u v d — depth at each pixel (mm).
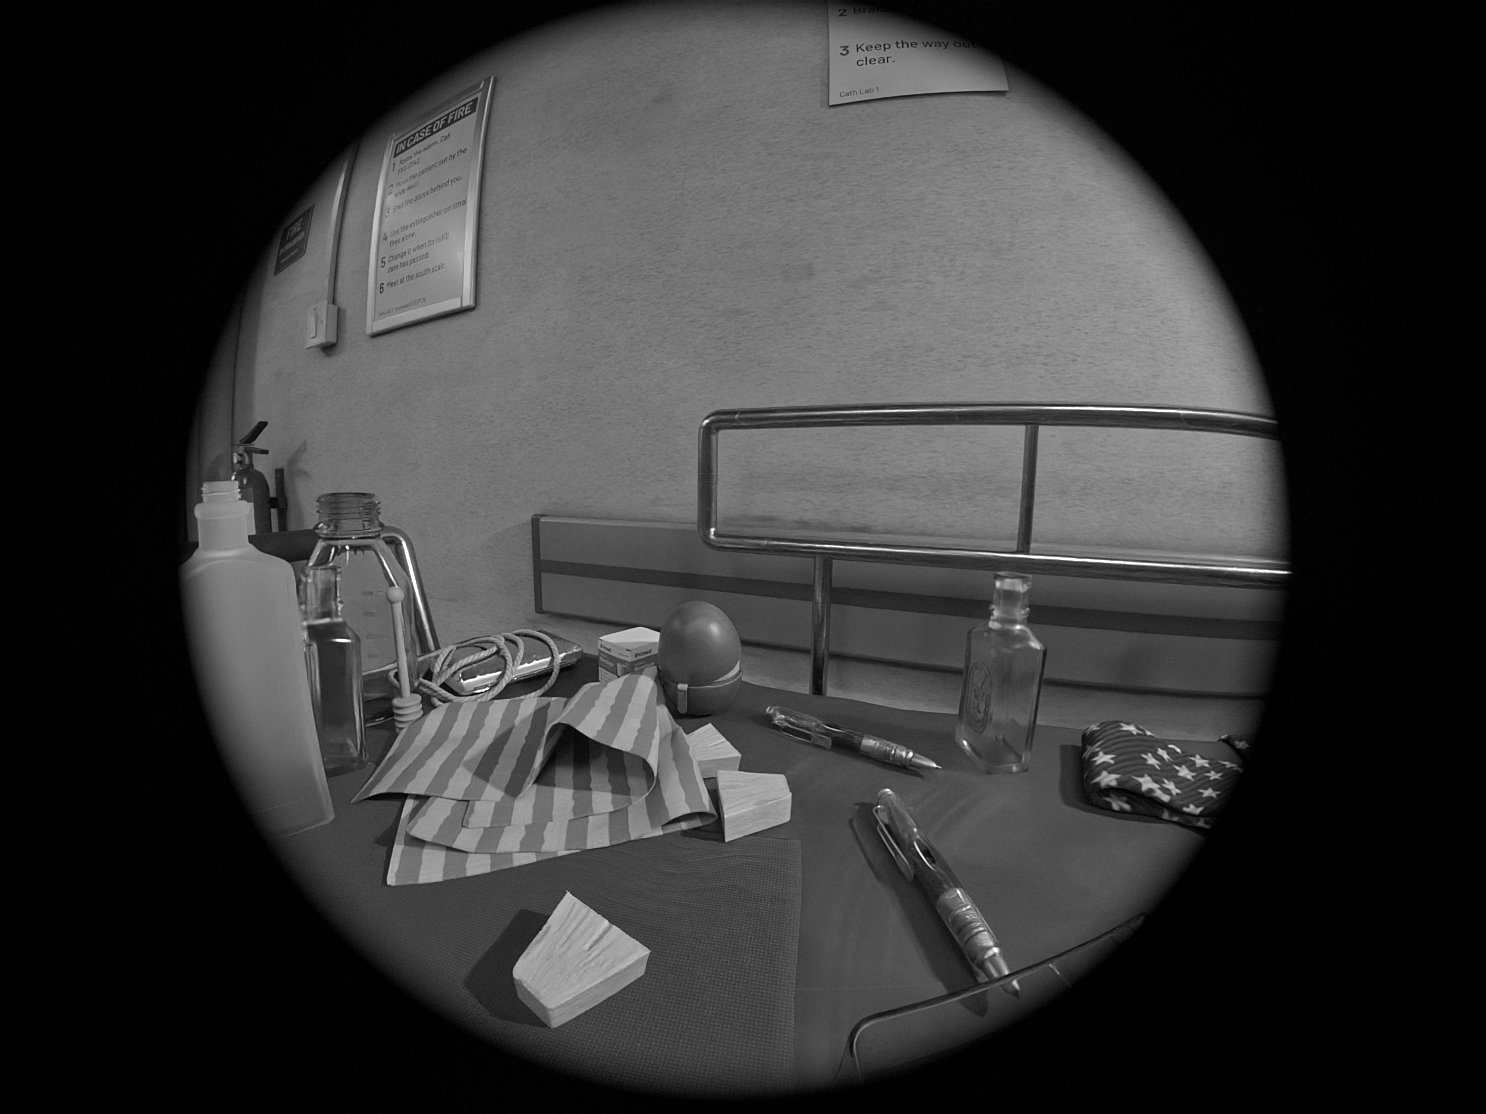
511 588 785
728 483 622
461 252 744
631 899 200
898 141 496
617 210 636
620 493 685
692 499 644
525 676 426
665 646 360
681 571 638
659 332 633
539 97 664
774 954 173
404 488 864
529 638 471
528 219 693
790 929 185
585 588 700
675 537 635
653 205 615
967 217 483
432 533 846
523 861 216
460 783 264
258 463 1108
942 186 487
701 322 610
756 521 614
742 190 569
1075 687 498
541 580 730
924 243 503
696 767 278
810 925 190
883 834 247
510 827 238
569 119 648
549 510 736
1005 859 223
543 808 254
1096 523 475
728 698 374
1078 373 464
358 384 892
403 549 540
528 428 734
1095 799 256
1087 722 496
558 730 301
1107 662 465
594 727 278
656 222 617
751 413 483
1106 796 259
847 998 155
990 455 507
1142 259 424
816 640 487
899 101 488
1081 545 470
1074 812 254
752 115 552
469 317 758
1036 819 252
